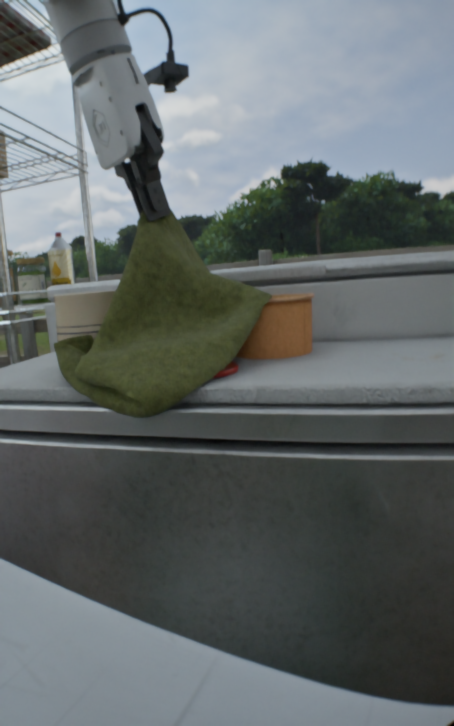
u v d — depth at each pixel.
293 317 0.484
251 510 0.366
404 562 0.330
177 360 0.397
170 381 0.377
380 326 0.570
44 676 0.062
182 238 0.511
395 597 0.336
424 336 0.553
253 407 0.371
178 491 0.386
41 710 0.055
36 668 0.064
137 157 0.441
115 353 0.427
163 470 0.387
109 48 0.399
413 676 0.340
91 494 0.417
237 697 0.056
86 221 1.119
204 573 0.391
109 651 0.067
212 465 0.371
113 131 0.420
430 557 0.322
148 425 0.398
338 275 0.581
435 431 0.319
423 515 0.320
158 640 0.069
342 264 0.540
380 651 0.347
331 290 0.583
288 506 0.355
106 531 0.419
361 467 0.330
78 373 0.405
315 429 0.350
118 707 0.056
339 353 0.489
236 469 0.364
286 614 0.371
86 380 0.400
